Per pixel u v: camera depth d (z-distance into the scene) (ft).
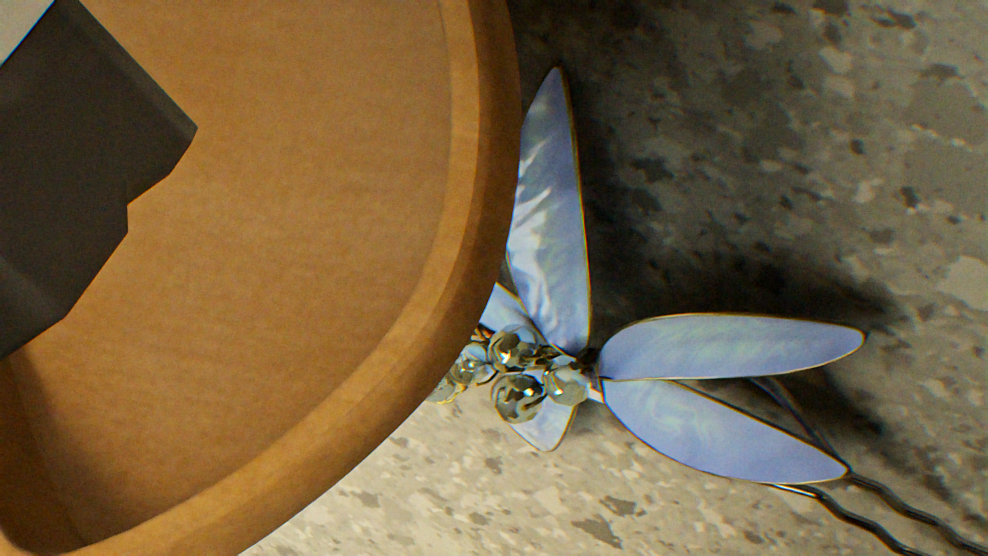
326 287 0.884
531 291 1.029
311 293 0.887
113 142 0.402
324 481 0.845
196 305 0.915
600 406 1.138
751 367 1.004
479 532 1.268
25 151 0.390
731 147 0.973
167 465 0.905
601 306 1.085
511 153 0.821
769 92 0.941
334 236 0.885
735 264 1.021
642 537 1.198
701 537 1.174
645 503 1.176
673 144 0.988
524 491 1.220
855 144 0.938
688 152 0.987
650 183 1.011
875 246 0.973
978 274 0.956
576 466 1.183
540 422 1.110
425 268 0.817
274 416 0.884
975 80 0.886
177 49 0.929
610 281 1.070
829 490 1.099
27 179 0.388
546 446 1.138
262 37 0.909
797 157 0.959
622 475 1.169
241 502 0.838
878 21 0.889
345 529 1.333
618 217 1.037
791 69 0.927
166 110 0.412
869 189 0.952
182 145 0.411
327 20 0.893
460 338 0.826
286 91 0.903
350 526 1.328
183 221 0.923
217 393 0.903
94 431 0.924
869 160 0.941
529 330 1.033
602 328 1.096
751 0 0.912
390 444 1.250
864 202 0.958
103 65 0.406
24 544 0.877
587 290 1.012
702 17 0.930
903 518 1.087
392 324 0.863
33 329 0.390
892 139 0.927
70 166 0.395
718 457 1.052
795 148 0.956
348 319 0.875
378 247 0.873
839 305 1.008
